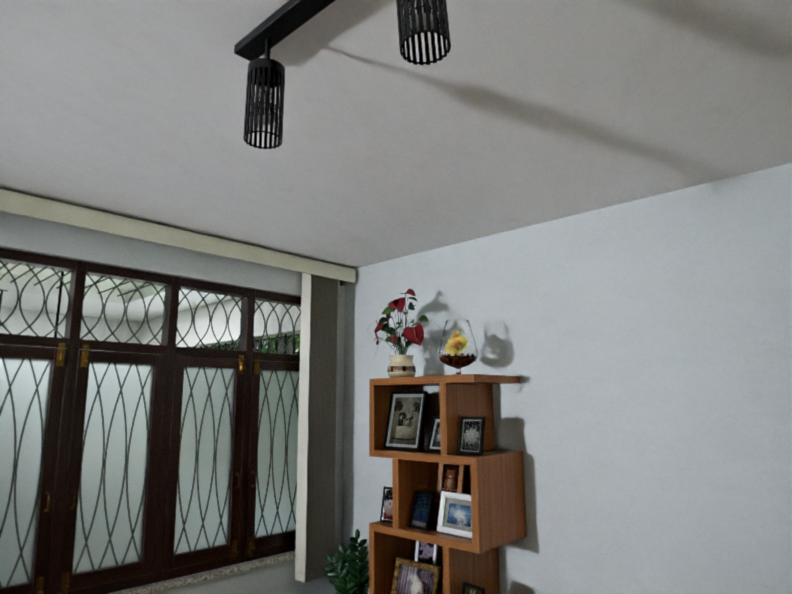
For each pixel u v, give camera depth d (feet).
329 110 5.963
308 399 11.518
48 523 8.211
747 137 6.580
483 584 9.013
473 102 5.821
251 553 10.577
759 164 7.350
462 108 5.941
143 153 6.932
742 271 7.525
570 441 8.892
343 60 5.078
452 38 4.774
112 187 8.020
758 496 7.020
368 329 12.502
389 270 12.303
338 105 5.863
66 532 8.371
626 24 4.580
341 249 11.459
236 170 7.492
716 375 7.571
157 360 9.830
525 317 9.785
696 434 7.638
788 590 6.644
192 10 4.381
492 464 8.680
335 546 11.966
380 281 12.452
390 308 10.613
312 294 11.970
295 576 10.972
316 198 8.565
